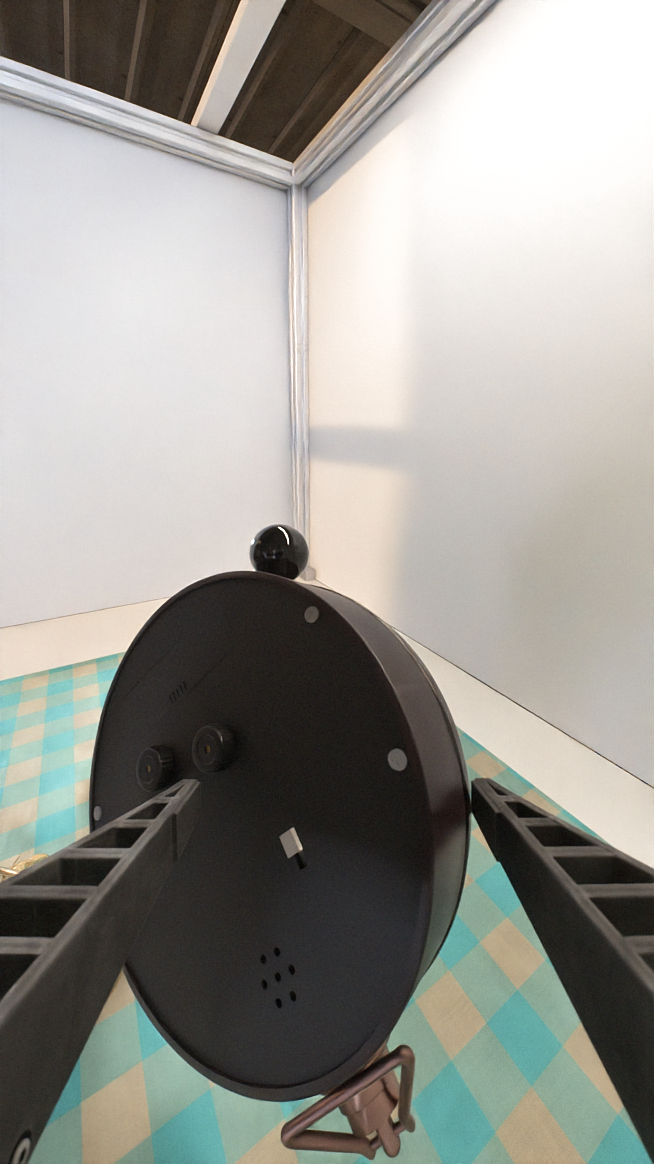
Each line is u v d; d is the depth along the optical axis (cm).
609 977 5.5
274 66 158.6
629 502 38.6
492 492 51.5
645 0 31.4
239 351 78.8
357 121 57.2
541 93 38.8
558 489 44.2
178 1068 22.4
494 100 42.7
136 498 77.2
